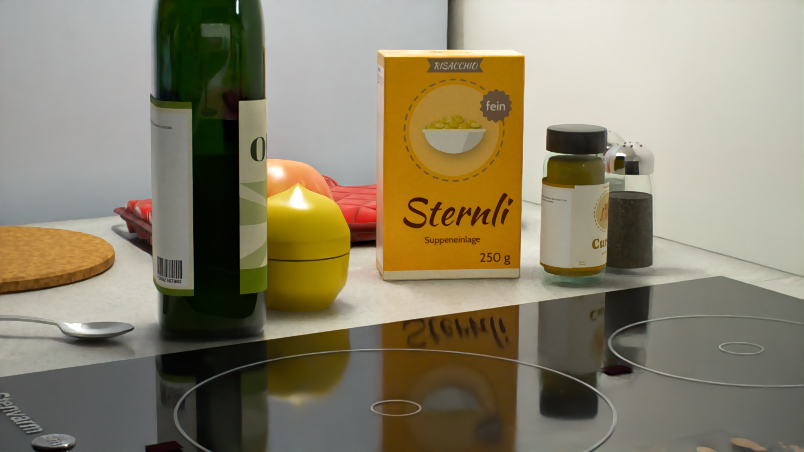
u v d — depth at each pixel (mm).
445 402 776
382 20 1362
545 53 1304
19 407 761
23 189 1225
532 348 873
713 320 937
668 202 1188
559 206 1028
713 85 1133
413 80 1027
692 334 906
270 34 1310
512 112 1040
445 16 1394
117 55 1246
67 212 1247
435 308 980
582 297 990
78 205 1250
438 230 1049
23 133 1218
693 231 1166
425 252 1051
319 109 1346
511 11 1340
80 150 1243
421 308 980
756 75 1095
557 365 841
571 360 851
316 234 950
